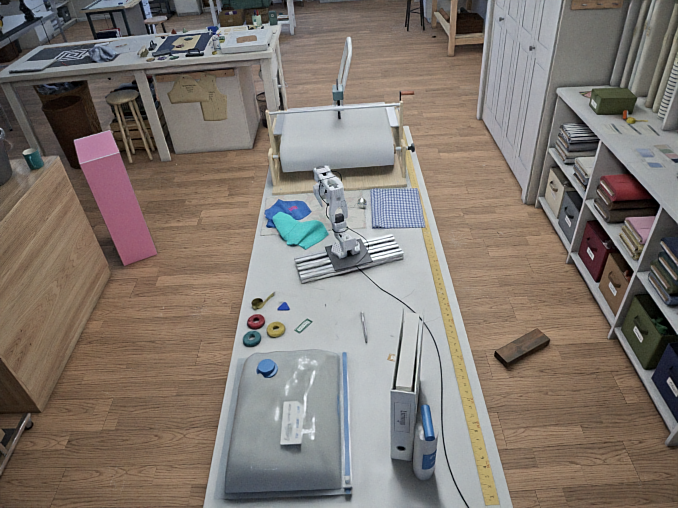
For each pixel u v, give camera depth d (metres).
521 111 3.696
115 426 2.427
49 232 2.668
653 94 2.717
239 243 3.529
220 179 4.255
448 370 1.473
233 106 4.400
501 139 4.238
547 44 3.128
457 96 5.311
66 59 4.237
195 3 8.955
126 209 3.207
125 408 2.507
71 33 8.820
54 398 2.579
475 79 5.665
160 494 2.145
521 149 3.761
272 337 1.621
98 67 3.987
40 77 4.024
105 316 3.040
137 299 3.142
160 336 2.881
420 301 1.704
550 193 3.421
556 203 3.325
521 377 2.497
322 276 1.820
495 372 2.533
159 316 3.010
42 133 5.330
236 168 4.386
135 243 3.368
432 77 5.793
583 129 3.034
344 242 1.803
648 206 2.581
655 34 2.668
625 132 2.560
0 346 2.233
